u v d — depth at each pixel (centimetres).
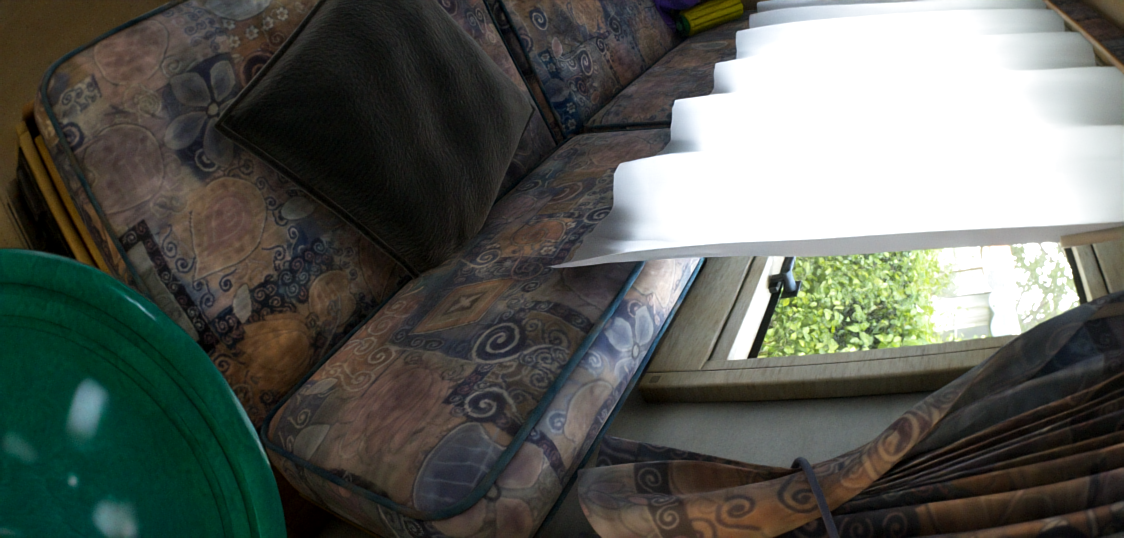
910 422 40.9
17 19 70.6
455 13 99.4
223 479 9.1
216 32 64.7
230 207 65.4
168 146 59.3
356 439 54.6
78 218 57.3
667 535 43.9
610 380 61.6
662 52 156.7
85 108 51.0
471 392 56.2
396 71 72.3
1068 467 29.9
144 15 58.6
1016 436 35.4
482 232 84.8
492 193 86.5
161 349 8.5
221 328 62.7
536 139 111.5
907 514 36.9
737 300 82.1
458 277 75.4
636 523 44.5
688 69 130.9
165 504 7.9
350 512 53.5
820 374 60.7
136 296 8.4
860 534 39.4
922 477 38.0
